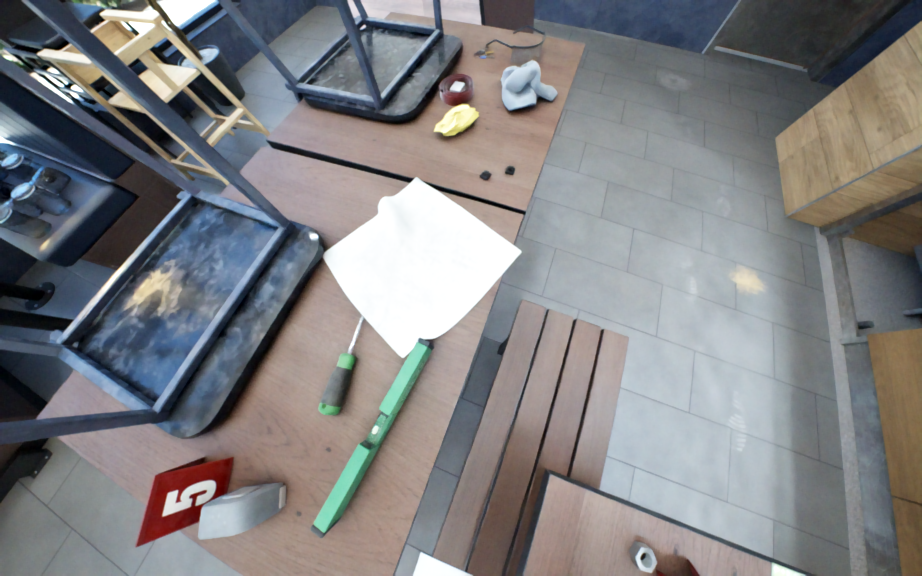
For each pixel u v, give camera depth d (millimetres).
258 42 554
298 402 409
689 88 1838
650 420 1050
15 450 963
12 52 1048
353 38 474
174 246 498
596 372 708
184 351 415
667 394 1085
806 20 1706
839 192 1181
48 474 1009
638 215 1422
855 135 1160
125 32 1109
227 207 507
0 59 310
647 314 1216
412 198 555
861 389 1024
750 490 943
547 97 648
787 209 1405
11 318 977
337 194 569
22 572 884
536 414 674
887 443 881
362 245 515
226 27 1892
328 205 559
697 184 1497
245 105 1888
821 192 1245
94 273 1379
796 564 853
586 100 1791
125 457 381
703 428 1031
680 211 1427
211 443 388
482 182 565
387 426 373
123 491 986
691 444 1011
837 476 946
